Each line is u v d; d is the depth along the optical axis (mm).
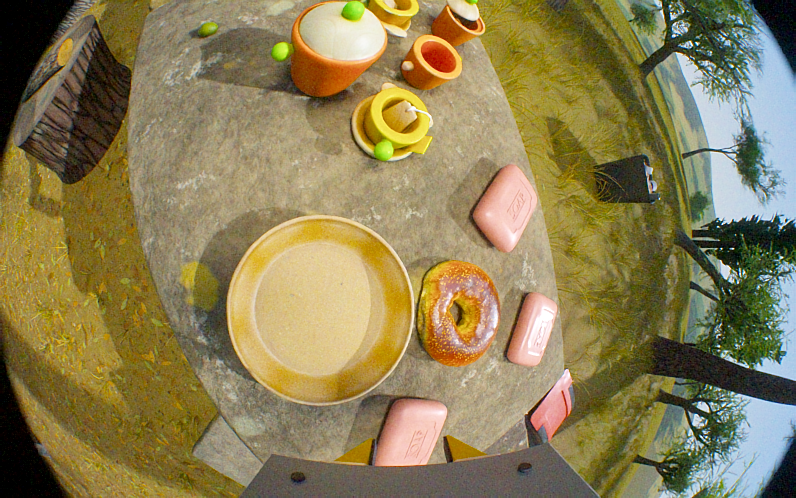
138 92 114
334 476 84
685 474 4079
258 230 190
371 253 223
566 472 71
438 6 264
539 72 1538
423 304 247
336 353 217
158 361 596
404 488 79
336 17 126
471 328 260
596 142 1876
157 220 145
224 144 170
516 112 1380
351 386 210
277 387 177
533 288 342
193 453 568
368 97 217
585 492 56
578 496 55
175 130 145
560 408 820
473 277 258
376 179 235
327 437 215
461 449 125
